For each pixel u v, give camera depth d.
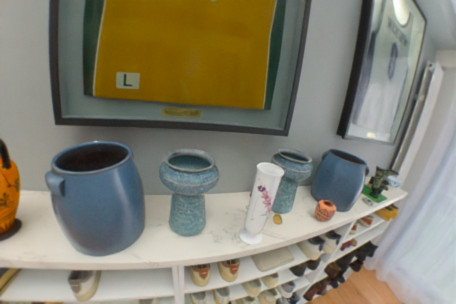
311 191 0.743
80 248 0.289
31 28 0.288
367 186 0.873
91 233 0.278
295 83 0.536
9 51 0.284
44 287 0.324
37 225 0.325
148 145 0.527
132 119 0.429
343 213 0.619
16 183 0.272
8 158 0.254
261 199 0.396
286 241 0.472
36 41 0.305
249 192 0.710
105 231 0.294
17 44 0.287
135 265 0.331
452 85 0.879
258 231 0.434
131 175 0.355
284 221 0.554
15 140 0.366
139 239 0.393
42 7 0.279
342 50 0.614
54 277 0.360
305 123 0.688
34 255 0.256
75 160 0.366
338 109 0.725
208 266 0.470
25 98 0.343
